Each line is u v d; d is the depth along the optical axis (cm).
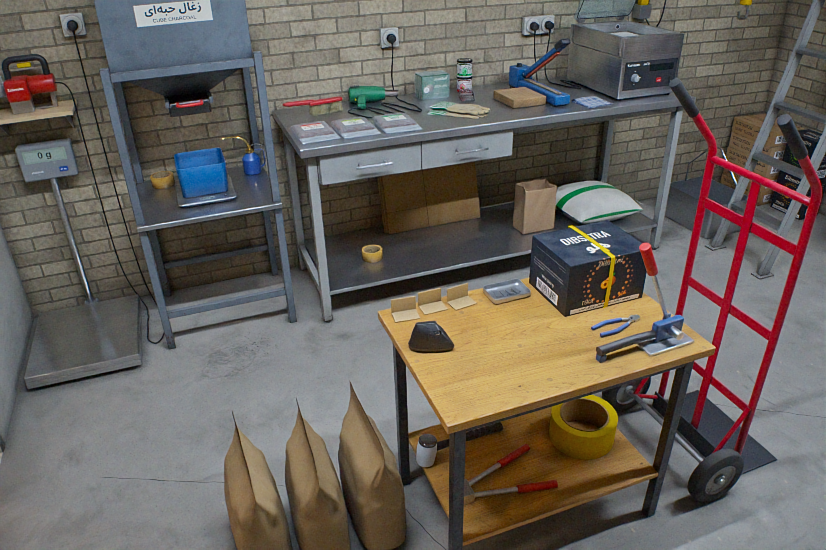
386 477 171.3
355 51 299.8
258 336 286.5
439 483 185.7
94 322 284.5
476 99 306.0
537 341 167.2
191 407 246.2
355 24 294.0
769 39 383.1
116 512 202.6
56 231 288.9
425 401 246.7
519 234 332.3
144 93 275.6
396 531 183.5
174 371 265.8
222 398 250.5
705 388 212.4
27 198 277.8
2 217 277.6
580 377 154.1
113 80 222.8
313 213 266.7
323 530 170.6
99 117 273.5
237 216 316.9
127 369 267.5
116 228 298.2
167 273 317.5
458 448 149.9
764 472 210.3
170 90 246.0
